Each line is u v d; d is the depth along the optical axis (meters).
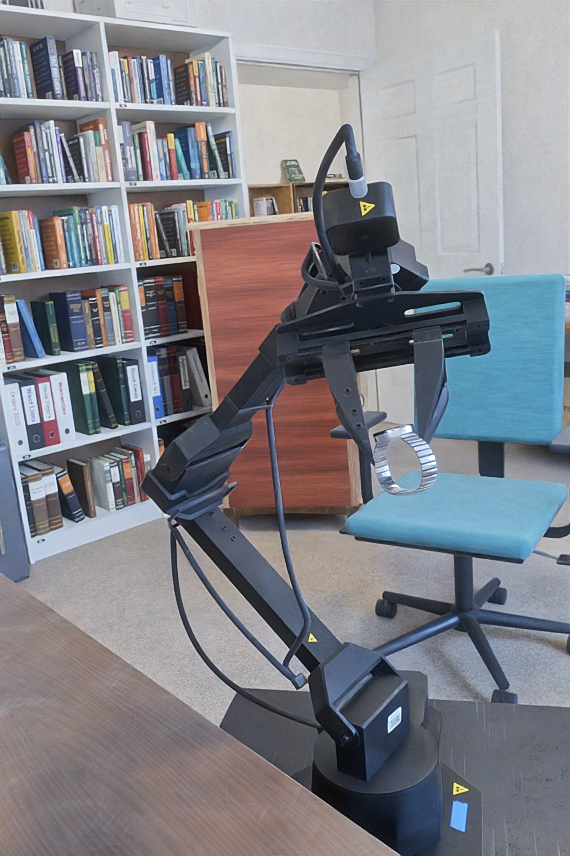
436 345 0.516
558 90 3.652
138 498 3.398
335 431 2.102
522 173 3.883
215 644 2.338
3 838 0.640
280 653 2.256
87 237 3.095
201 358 3.633
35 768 0.724
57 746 0.753
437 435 2.292
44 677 0.878
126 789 0.685
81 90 3.003
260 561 0.815
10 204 3.136
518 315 2.117
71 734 0.770
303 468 3.055
